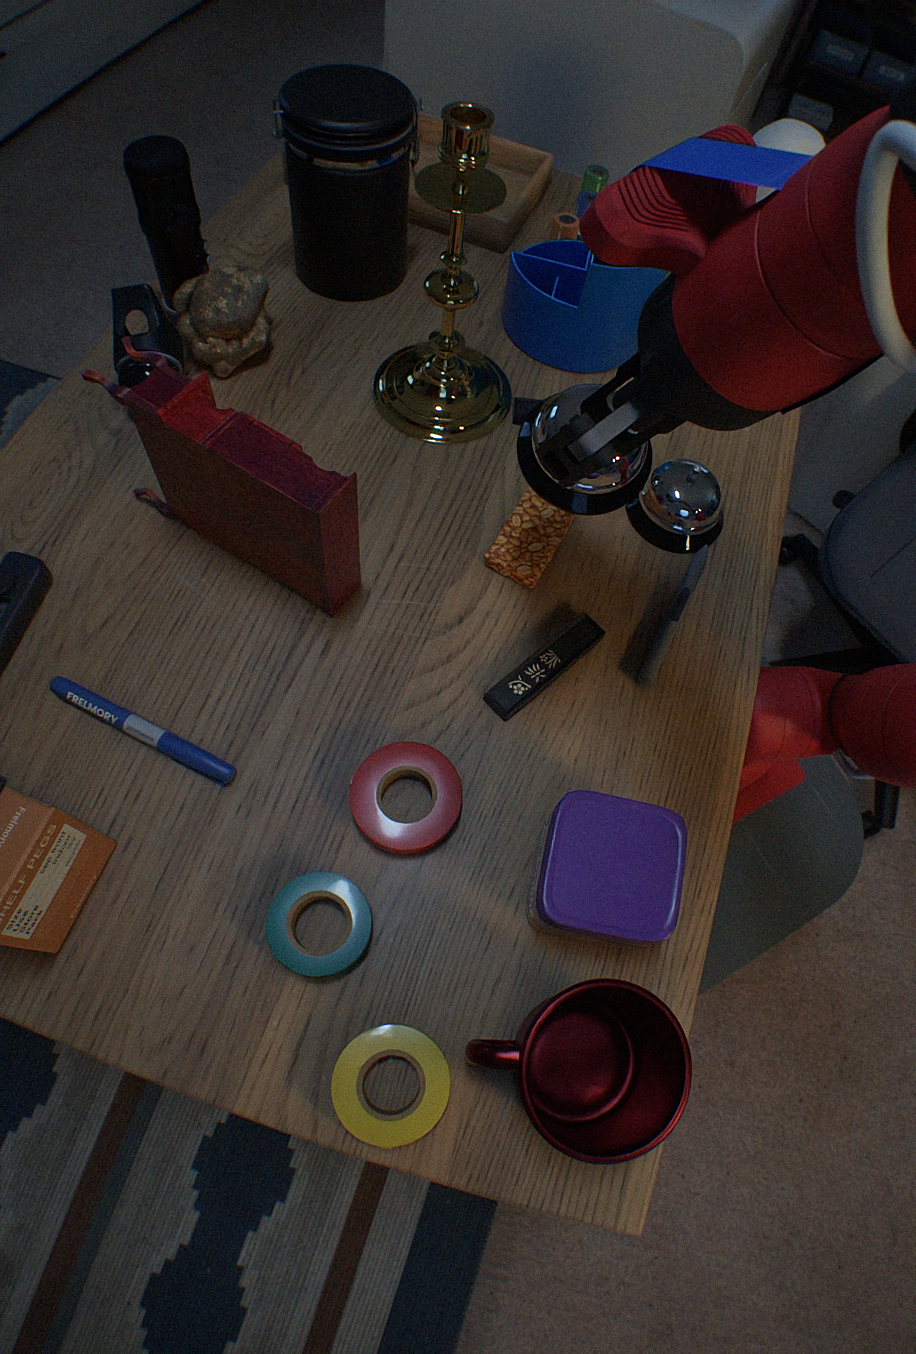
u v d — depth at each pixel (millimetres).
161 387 439
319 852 459
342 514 447
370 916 431
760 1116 1075
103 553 526
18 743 454
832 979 1193
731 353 271
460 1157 393
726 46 876
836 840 991
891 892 1282
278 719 494
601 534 609
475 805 491
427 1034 421
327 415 619
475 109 442
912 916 1267
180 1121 941
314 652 520
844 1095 1107
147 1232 867
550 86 1006
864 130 195
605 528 613
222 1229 887
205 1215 891
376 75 579
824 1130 1078
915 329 229
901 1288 977
